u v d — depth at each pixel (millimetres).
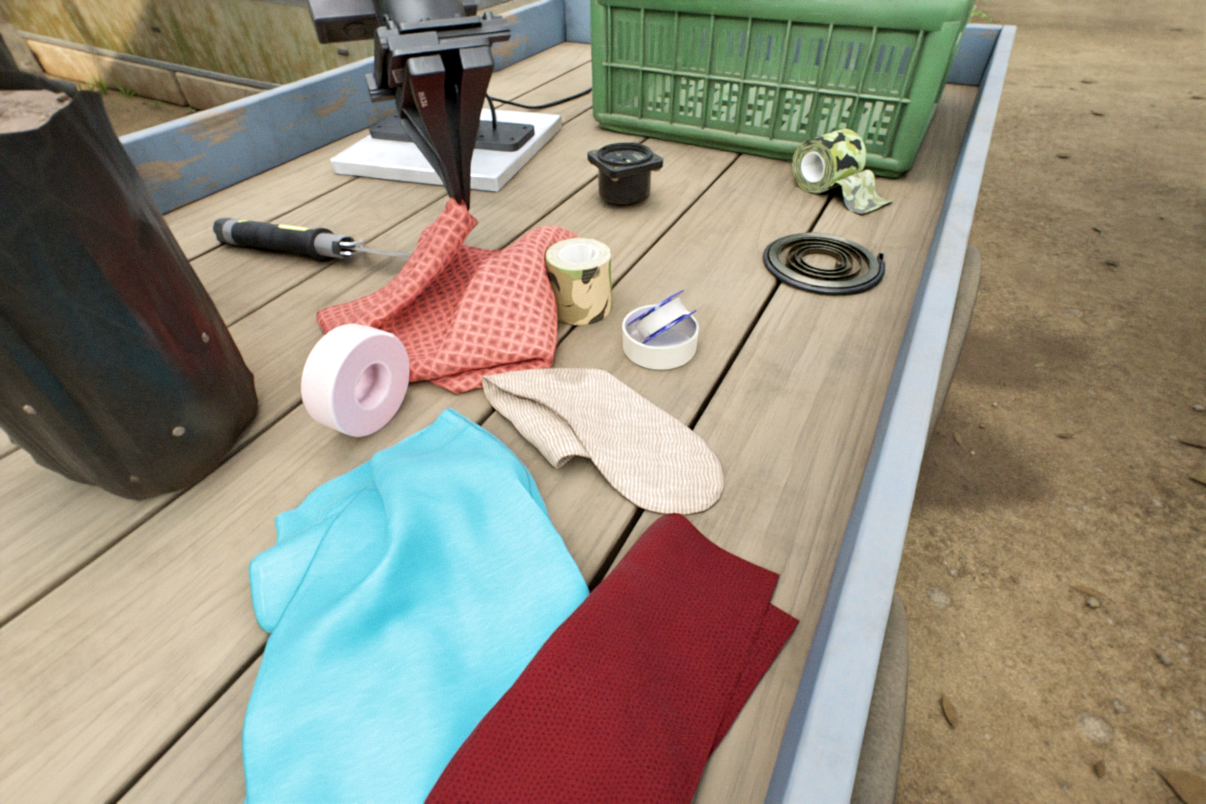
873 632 220
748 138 729
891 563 241
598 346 471
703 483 366
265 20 2749
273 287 544
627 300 517
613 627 285
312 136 775
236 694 282
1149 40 3932
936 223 610
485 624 297
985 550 1219
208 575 329
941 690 1020
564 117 863
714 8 662
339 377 360
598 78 772
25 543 347
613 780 244
